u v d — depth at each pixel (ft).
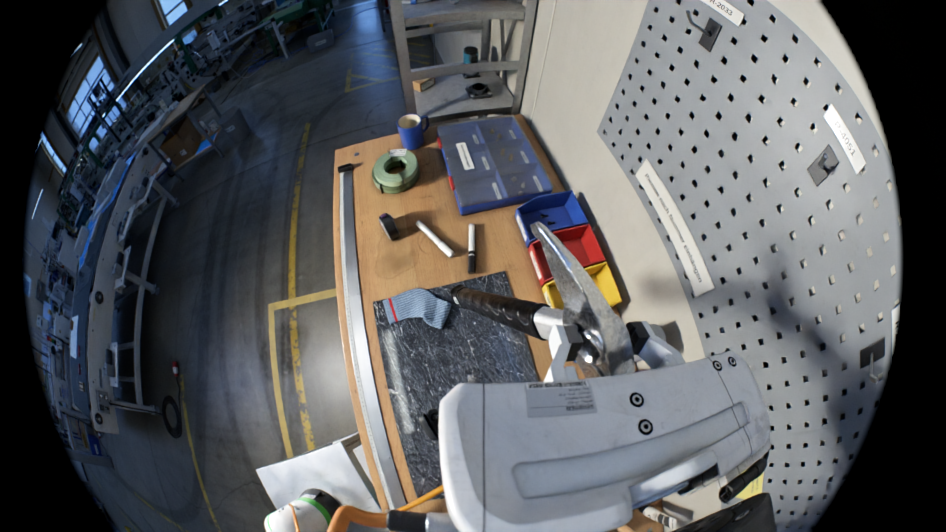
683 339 1.371
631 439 0.281
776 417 0.515
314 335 4.749
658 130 1.246
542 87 2.415
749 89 0.523
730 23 0.421
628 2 0.950
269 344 4.628
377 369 1.940
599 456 0.275
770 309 0.667
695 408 0.296
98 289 2.251
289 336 4.718
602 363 0.478
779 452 0.405
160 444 3.037
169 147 5.353
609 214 2.012
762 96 0.494
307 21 11.154
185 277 5.172
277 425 3.971
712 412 0.280
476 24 2.972
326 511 1.591
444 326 2.070
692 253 1.169
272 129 7.335
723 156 0.816
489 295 1.001
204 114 8.785
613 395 0.346
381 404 1.834
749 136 0.628
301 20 10.889
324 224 5.727
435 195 2.559
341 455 2.030
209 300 4.943
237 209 6.007
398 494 1.533
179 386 3.921
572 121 2.134
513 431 0.311
